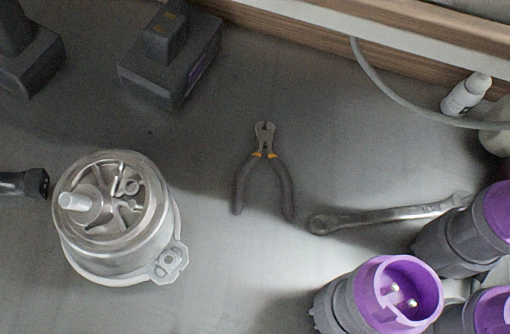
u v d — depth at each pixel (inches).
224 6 23.31
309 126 21.70
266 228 19.51
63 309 17.90
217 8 23.60
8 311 17.82
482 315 12.93
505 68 10.11
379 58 22.68
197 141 21.21
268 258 18.97
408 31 10.24
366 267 13.43
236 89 22.49
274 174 20.60
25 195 19.16
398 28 10.27
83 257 14.57
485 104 22.46
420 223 19.79
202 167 20.65
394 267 13.45
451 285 18.69
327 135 21.52
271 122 21.13
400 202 20.18
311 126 21.71
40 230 19.22
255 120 21.77
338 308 15.12
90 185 14.25
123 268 15.14
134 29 23.92
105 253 14.07
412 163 21.01
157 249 15.45
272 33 23.78
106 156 15.02
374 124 21.84
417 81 22.97
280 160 20.38
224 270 18.71
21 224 19.31
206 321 17.85
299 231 19.49
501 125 11.46
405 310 13.16
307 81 22.80
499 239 14.03
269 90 22.51
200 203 19.92
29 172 18.93
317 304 16.61
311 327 17.86
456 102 21.09
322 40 22.97
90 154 15.50
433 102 22.46
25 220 19.39
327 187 20.39
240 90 22.47
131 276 16.52
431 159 21.12
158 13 19.41
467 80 20.41
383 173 20.76
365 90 22.66
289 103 22.22
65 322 17.70
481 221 14.46
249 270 18.74
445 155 21.23
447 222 16.96
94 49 23.30
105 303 18.04
